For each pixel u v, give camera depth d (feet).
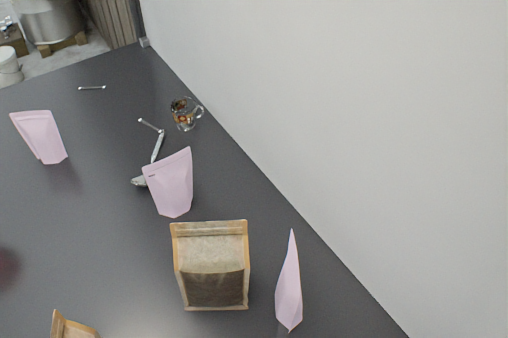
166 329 2.540
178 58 4.519
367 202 2.212
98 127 4.239
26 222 3.363
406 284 2.164
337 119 2.182
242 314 2.551
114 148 3.946
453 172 1.600
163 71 4.941
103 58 5.395
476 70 1.354
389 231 2.127
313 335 2.403
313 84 2.267
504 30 1.225
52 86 5.005
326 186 2.557
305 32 2.155
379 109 1.853
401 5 1.532
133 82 4.834
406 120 1.726
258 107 3.053
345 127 2.142
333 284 2.625
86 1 11.589
